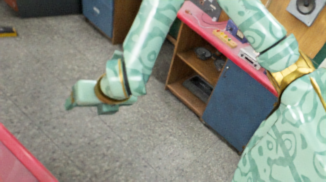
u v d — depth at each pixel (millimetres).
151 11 397
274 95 1525
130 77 397
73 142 1450
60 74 1735
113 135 1600
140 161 1563
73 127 1512
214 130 2062
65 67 1797
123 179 1436
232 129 1872
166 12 409
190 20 1579
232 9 443
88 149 1462
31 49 1768
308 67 472
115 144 1563
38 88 1584
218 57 2057
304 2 1695
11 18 1881
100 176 1389
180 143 1805
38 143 1358
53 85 1649
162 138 1762
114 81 387
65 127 1489
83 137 1498
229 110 1794
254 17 445
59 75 1725
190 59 1889
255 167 497
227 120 1855
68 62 1842
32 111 1464
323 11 1703
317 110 402
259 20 447
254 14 443
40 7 1981
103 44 2158
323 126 379
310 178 367
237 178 545
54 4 2052
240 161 557
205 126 2045
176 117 1963
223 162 1870
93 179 1361
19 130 1359
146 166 1558
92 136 1529
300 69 460
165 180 1553
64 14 2176
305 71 446
